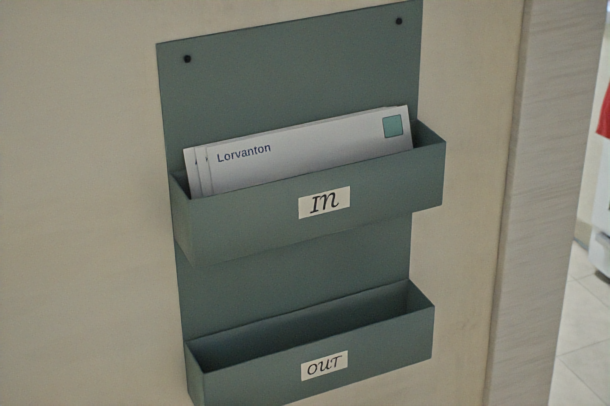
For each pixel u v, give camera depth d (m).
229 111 1.025
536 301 1.344
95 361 1.107
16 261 1.008
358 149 1.093
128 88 0.971
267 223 1.029
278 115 1.052
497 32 1.127
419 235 1.223
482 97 1.163
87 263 1.044
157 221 1.056
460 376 1.379
